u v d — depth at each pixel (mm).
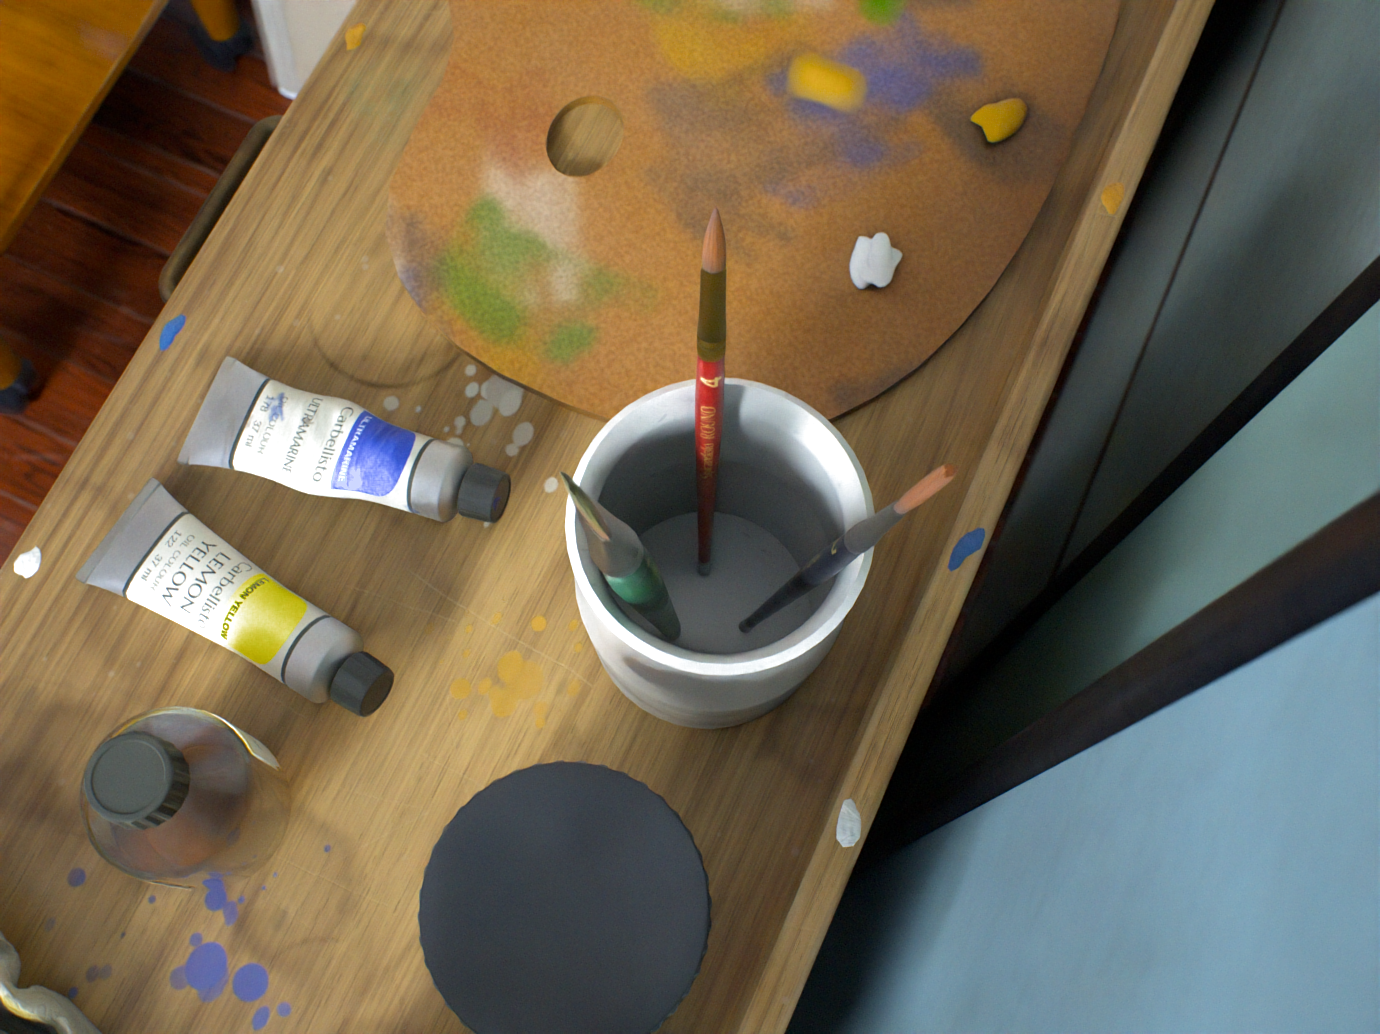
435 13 537
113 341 1364
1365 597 181
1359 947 141
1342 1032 137
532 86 523
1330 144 642
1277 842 173
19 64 1245
